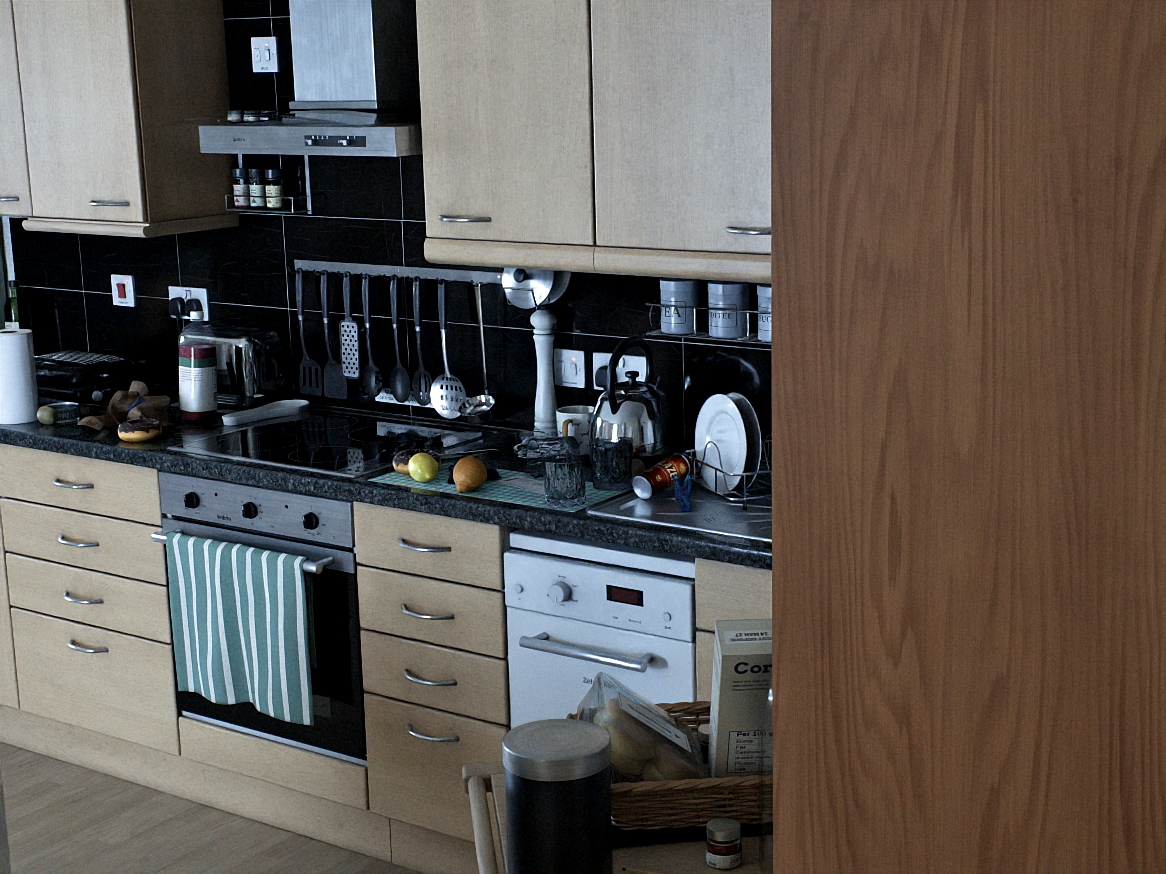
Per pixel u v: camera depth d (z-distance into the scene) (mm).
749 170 3335
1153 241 1292
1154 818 1372
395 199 4265
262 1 4389
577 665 3470
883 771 1579
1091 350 1346
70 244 4984
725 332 3690
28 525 4392
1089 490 1367
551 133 3580
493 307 4155
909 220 1457
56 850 4098
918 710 1536
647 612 3341
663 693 3362
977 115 1390
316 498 3794
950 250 1430
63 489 4286
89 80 4342
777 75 1541
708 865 2077
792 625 1635
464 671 3643
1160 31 1262
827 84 1500
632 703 2242
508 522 3472
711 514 3398
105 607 4280
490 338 4179
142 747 4414
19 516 4406
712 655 3275
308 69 4031
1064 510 1388
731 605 3229
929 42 1414
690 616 3287
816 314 1551
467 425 4254
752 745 2114
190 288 4725
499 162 3670
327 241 4419
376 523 3706
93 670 4354
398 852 3959
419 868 3930
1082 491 1372
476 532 3551
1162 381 1305
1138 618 1353
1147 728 1363
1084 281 1341
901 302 1477
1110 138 1305
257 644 3883
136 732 4304
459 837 3743
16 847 4120
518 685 3569
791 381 1587
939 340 1453
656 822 2151
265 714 4022
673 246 3465
